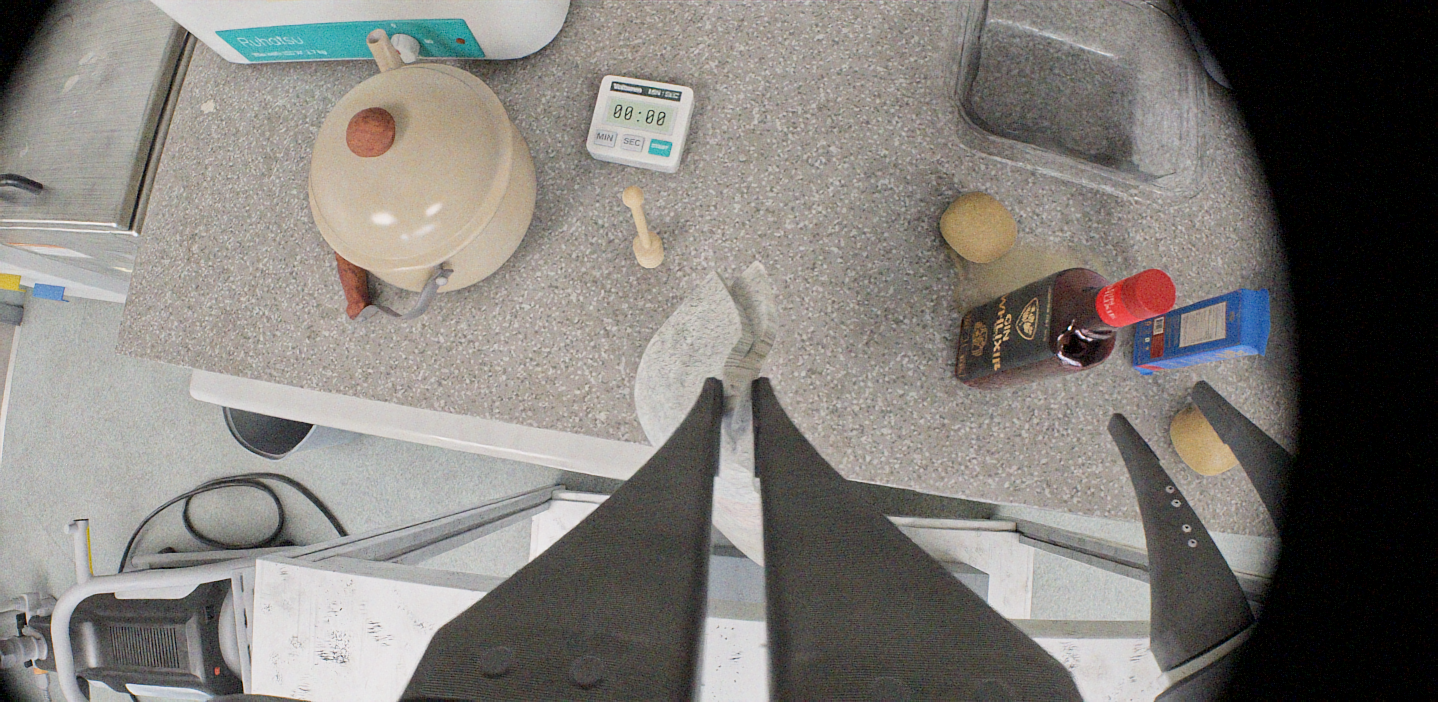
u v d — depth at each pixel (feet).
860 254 1.364
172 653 3.599
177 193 1.703
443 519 2.416
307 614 1.460
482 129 1.169
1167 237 1.248
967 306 1.314
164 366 5.117
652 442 0.827
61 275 3.524
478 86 1.233
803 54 1.431
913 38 1.390
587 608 0.269
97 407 5.220
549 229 1.491
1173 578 0.618
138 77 1.944
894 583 0.267
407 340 1.525
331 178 1.159
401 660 1.409
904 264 1.346
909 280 1.341
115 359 5.231
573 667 0.237
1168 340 1.108
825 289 1.369
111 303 5.306
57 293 4.085
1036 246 1.300
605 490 4.368
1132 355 1.242
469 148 1.147
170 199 1.706
